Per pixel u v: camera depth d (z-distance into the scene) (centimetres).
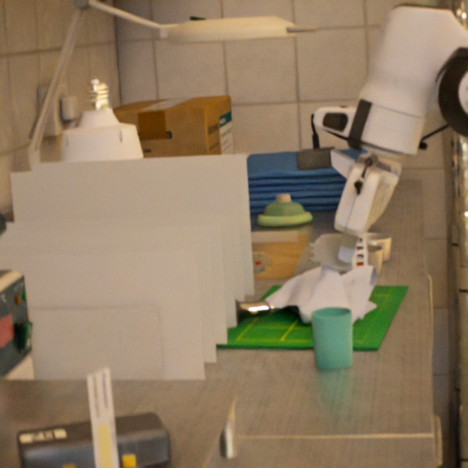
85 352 108.7
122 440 72.3
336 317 109.9
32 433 73.7
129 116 203.0
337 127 132.7
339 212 127.4
